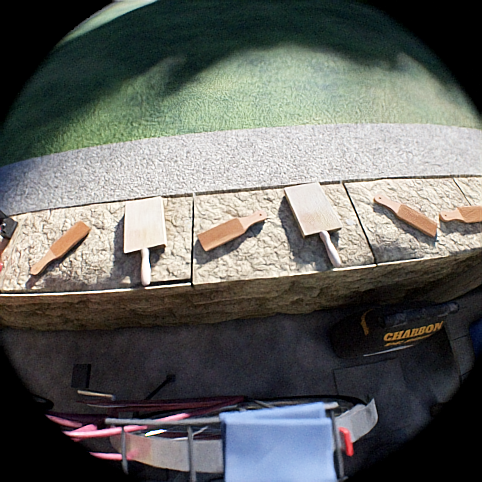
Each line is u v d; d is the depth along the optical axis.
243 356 1.025
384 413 0.860
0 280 0.600
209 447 0.329
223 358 1.023
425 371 0.943
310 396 0.811
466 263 0.786
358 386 0.927
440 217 0.667
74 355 1.026
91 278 0.601
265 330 1.082
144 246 0.628
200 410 0.536
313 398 0.784
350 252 0.622
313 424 0.311
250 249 0.636
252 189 0.759
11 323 0.937
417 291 1.033
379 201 0.697
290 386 0.954
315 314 1.112
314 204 0.683
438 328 0.674
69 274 0.609
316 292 0.812
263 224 0.678
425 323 0.653
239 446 0.300
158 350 1.045
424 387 0.906
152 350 1.045
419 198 0.716
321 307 1.076
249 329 1.086
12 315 0.831
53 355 1.022
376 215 0.682
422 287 1.005
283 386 0.955
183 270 0.610
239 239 0.653
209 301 0.741
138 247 0.626
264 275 0.596
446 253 0.607
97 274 0.607
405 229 0.653
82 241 0.665
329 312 1.115
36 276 0.607
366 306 1.122
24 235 0.686
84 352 1.036
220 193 0.757
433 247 0.619
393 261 0.611
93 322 0.956
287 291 0.818
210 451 0.325
